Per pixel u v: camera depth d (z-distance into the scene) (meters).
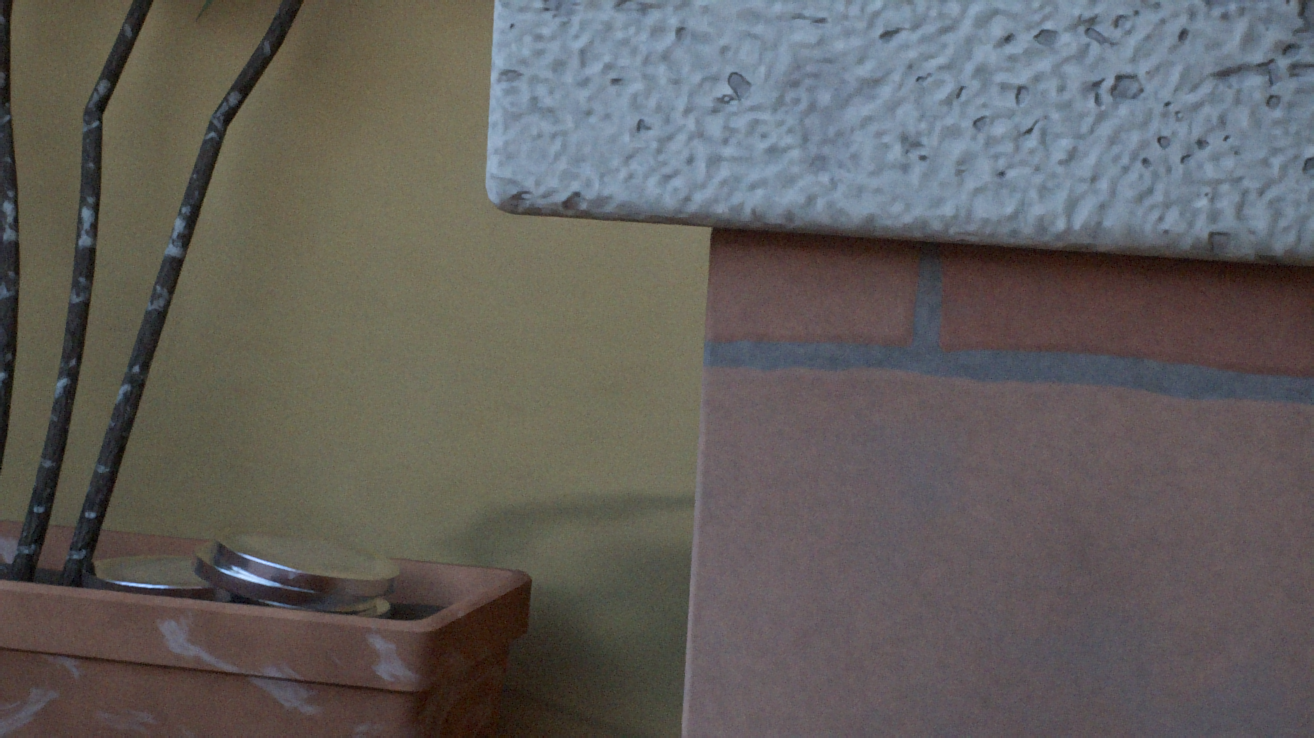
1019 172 0.732
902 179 0.740
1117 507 0.763
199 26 1.594
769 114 0.747
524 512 1.570
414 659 1.349
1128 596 0.764
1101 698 0.768
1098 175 0.727
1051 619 0.769
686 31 0.751
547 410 1.562
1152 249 0.728
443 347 1.574
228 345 1.605
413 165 1.569
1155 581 0.762
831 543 0.783
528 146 0.764
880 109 0.740
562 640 1.570
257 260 1.596
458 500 1.579
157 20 1.600
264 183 1.592
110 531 1.581
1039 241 0.735
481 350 1.568
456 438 1.576
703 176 0.753
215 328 1.606
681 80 0.752
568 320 1.555
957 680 0.777
